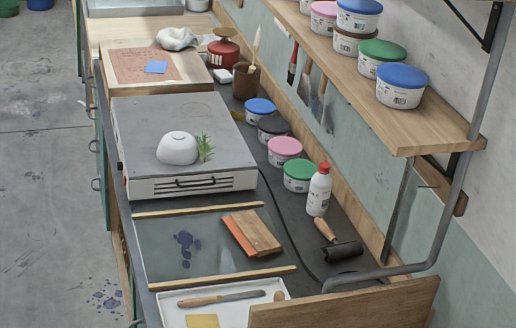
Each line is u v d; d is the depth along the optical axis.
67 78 4.143
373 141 1.650
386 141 1.167
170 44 2.358
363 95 1.287
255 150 2.033
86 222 2.950
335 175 1.851
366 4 1.412
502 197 1.169
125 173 1.745
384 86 1.242
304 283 1.551
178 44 2.357
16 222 2.883
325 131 1.938
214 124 1.962
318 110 1.868
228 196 1.814
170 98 2.071
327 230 1.692
